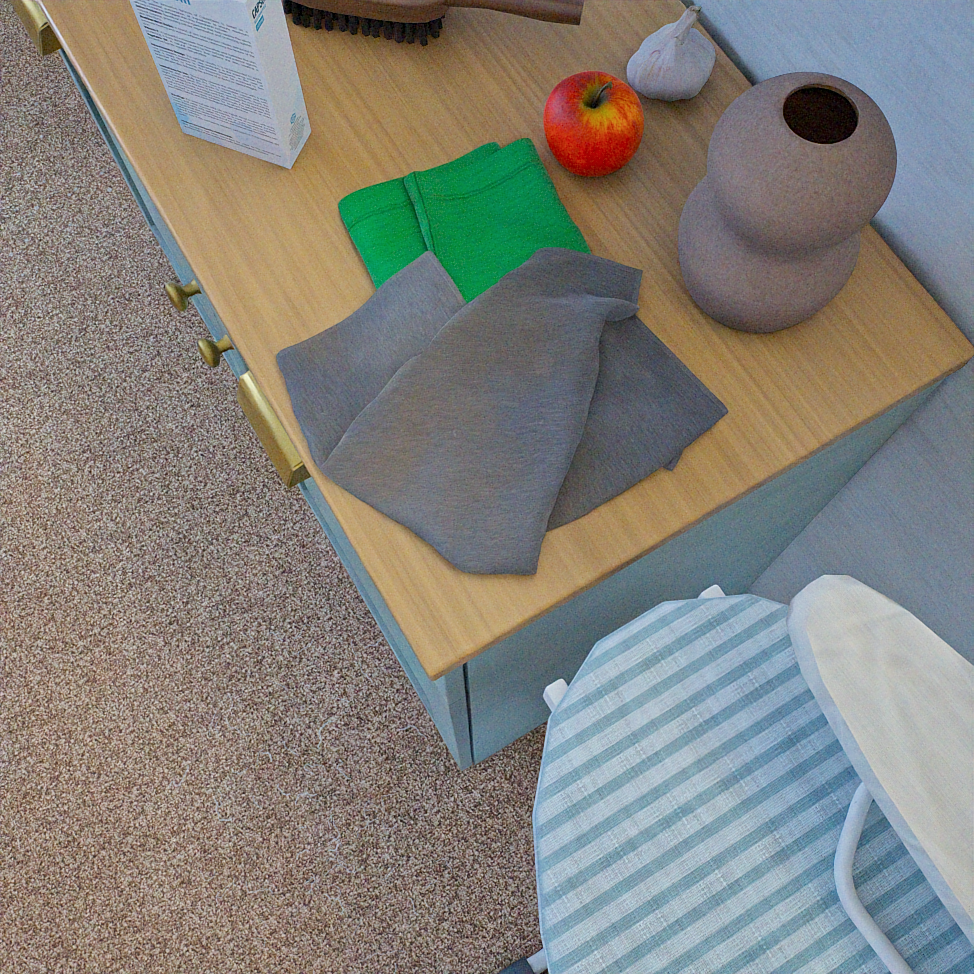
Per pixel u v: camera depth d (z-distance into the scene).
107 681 1.432
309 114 0.755
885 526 0.943
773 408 0.676
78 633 1.455
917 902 0.520
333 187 0.734
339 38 0.779
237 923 1.328
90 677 1.434
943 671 0.452
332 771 1.392
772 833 0.531
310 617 1.464
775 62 0.753
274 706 1.421
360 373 0.677
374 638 1.454
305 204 0.729
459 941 1.321
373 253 0.700
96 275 1.652
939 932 0.515
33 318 1.625
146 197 1.285
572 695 0.557
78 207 1.695
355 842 1.361
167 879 1.345
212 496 1.525
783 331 0.695
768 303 0.639
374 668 1.439
